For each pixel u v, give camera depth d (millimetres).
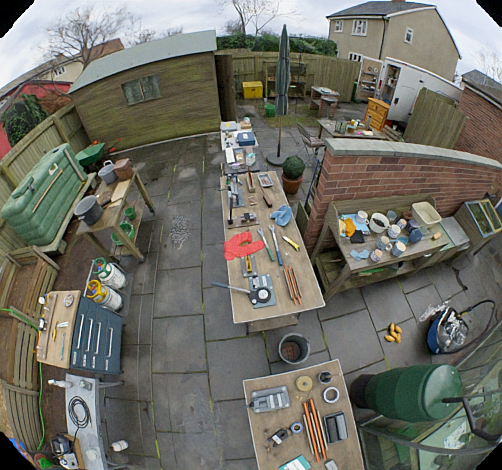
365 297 2078
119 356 1583
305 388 914
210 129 4669
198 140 4498
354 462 620
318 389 947
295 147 4162
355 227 1583
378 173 1451
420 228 1538
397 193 1688
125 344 1762
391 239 1529
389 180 1531
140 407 1367
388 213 1619
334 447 709
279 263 1402
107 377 1506
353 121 3318
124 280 2136
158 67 3195
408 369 923
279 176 3474
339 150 1213
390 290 2105
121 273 2125
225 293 2169
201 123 4494
